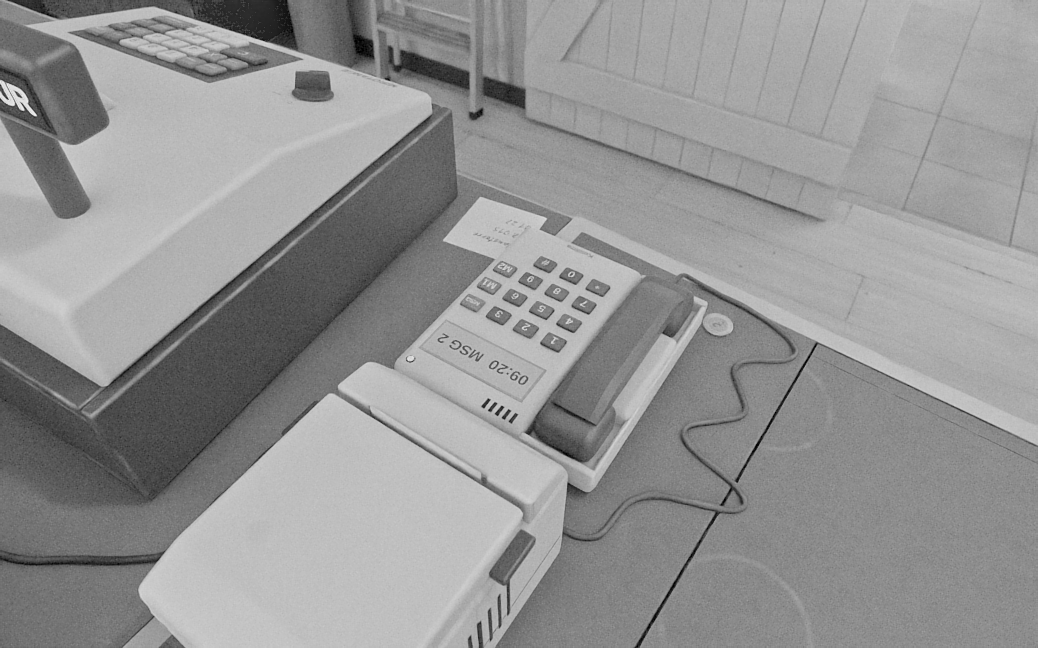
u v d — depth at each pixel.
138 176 0.487
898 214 2.157
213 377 0.523
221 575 0.351
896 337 1.830
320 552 0.359
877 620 0.466
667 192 2.220
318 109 0.581
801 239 2.080
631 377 0.557
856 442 0.558
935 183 2.268
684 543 0.502
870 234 2.098
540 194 2.208
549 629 0.462
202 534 0.365
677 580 0.497
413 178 0.659
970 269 2.002
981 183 2.271
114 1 2.545
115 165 0.495
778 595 0.477
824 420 0.572
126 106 0.546
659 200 2.193
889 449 0.554
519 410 0.535
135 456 0.483
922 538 0.505
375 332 0.631
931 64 2.784
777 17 1.825
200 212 0.467
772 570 0.489
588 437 0.504
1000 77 2.725
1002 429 0.568
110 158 0.500
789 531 0.508
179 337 0.483
